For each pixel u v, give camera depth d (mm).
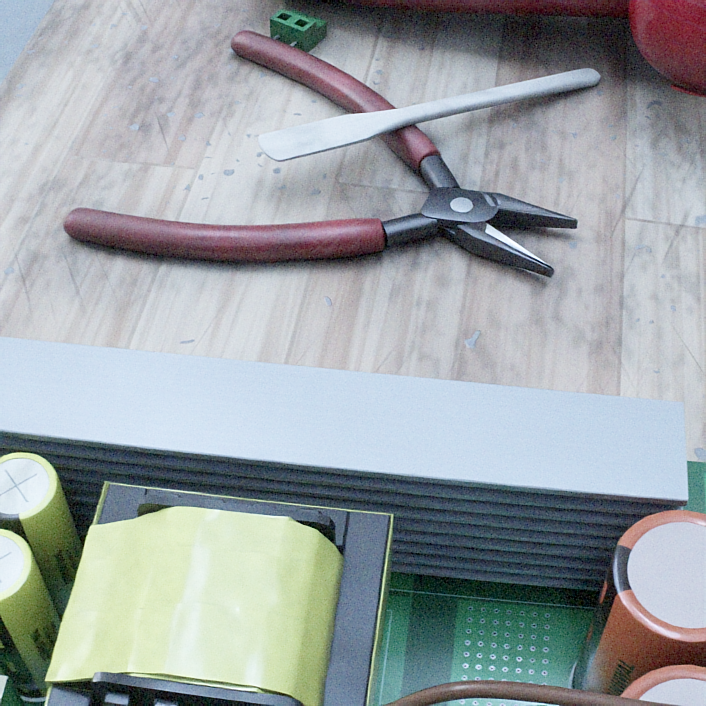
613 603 223
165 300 347
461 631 274
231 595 219
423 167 374
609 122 401
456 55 425
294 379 262
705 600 219
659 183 381
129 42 431
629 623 219
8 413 255
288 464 248
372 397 259
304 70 405
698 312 344
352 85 396
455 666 268
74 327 340
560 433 252
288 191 377
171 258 358
